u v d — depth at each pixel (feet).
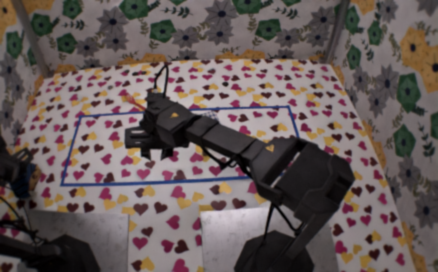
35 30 3.113
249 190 2.700
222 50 3.877
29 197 2.459
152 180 2.741
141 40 3.606
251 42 3.792
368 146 3.068
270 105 3.431
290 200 1.075
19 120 3.068
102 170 2.789
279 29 3.627
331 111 3.408
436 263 1.849
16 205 2.433
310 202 1.007
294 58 4.059
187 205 2.586
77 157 2.877
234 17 3.445
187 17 3.394
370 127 3.100
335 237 2.380
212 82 3.671
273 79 3.750
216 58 3.986
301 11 3.385
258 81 3.711
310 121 3.285
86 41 3.471
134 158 2.897
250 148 1.301
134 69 3.838
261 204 2.607
